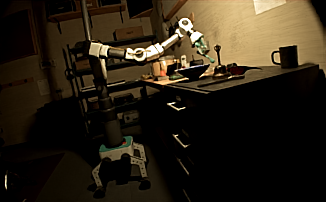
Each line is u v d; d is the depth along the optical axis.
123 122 3.091
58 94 3.018
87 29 1.250
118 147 1.351
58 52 2.918
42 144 2.932
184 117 0.704
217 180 0.521
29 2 2.642
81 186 1.503
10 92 2.777
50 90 2.971
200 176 0.667
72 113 3.129
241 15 0.988
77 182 1.578
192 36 0.984
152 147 2.076
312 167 0.695
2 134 2.816
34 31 2.752
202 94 0.494
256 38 0.923
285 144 0.584
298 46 0.682
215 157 0.505
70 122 3.140
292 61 0.612
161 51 1.054
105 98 1.331
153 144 2.154
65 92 3.046
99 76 1.289
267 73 0.600
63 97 3.048
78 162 2.012
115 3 2.788
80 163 1.978
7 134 2.845
